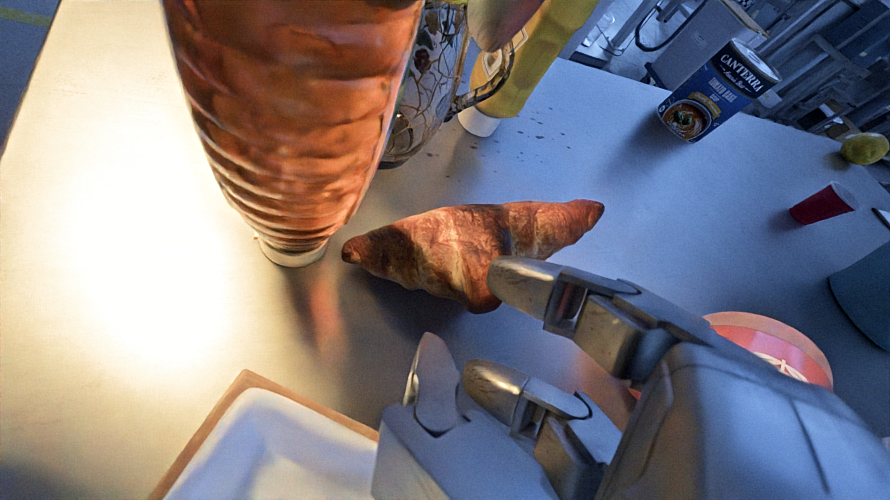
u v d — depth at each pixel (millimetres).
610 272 310
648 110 533
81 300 157
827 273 492
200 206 197
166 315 166
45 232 164
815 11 2969
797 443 56
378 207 245
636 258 335
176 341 163
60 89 199
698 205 442
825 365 213
